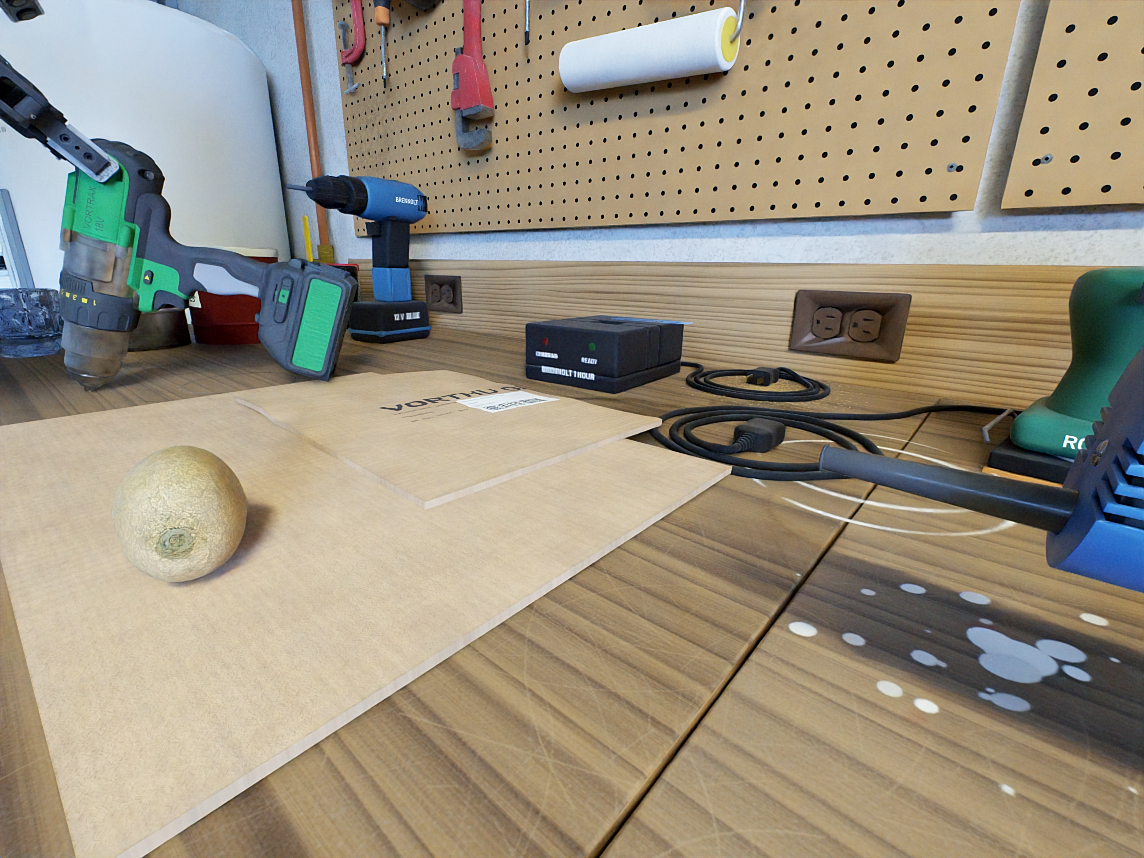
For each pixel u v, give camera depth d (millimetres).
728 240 686
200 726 134
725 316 666
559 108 783
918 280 527
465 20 821
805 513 273
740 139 627
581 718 146
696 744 139
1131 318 283
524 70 810
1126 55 422
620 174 741
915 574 219
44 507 250
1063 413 319
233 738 131
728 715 148
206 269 475
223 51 1123
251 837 114
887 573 220
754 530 254
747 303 644
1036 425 317
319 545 221
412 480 279
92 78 988
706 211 673
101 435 353
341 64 1114
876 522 264
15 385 511
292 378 564
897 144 531
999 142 499
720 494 294
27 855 110
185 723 135
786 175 603
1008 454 326
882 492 300
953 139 502
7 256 2002
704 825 119
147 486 174
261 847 113
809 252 627
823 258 618
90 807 114
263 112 1255
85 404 449
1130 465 82
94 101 997
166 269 467
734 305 655
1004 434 414
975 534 254
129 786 119
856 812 122
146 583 193
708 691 157
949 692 158
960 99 493
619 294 762
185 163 1094
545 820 119
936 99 504
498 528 238
